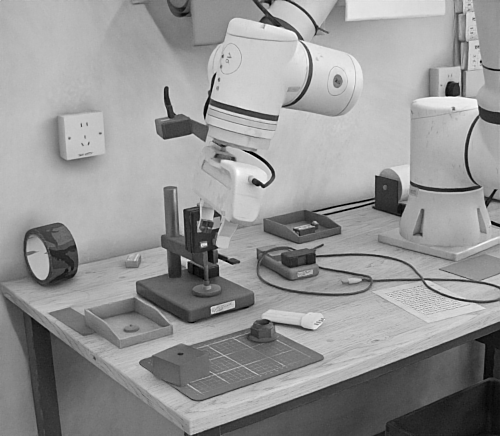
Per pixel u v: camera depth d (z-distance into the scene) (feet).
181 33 6.438
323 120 7.333
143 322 5.216
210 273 5.634
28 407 6.313
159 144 6.516
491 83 5.614
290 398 4.432
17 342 6.172
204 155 4.543
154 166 6.528
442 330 4.991
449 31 7.965
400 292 5.572
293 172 7.260
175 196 5.538
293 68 4.216
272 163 7.124
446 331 5.008
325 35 7.177
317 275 5.935
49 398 6.098
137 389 4.493
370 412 8.336
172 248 5.551
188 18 6.446
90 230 6.334
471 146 5.914
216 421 4.195
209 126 4.252
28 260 5.979
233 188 4.059
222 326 5.161
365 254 6.279
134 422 6.856
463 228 6.211
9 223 5.976
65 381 6.447
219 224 5.300
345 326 5.099
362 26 7.377
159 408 4.328
